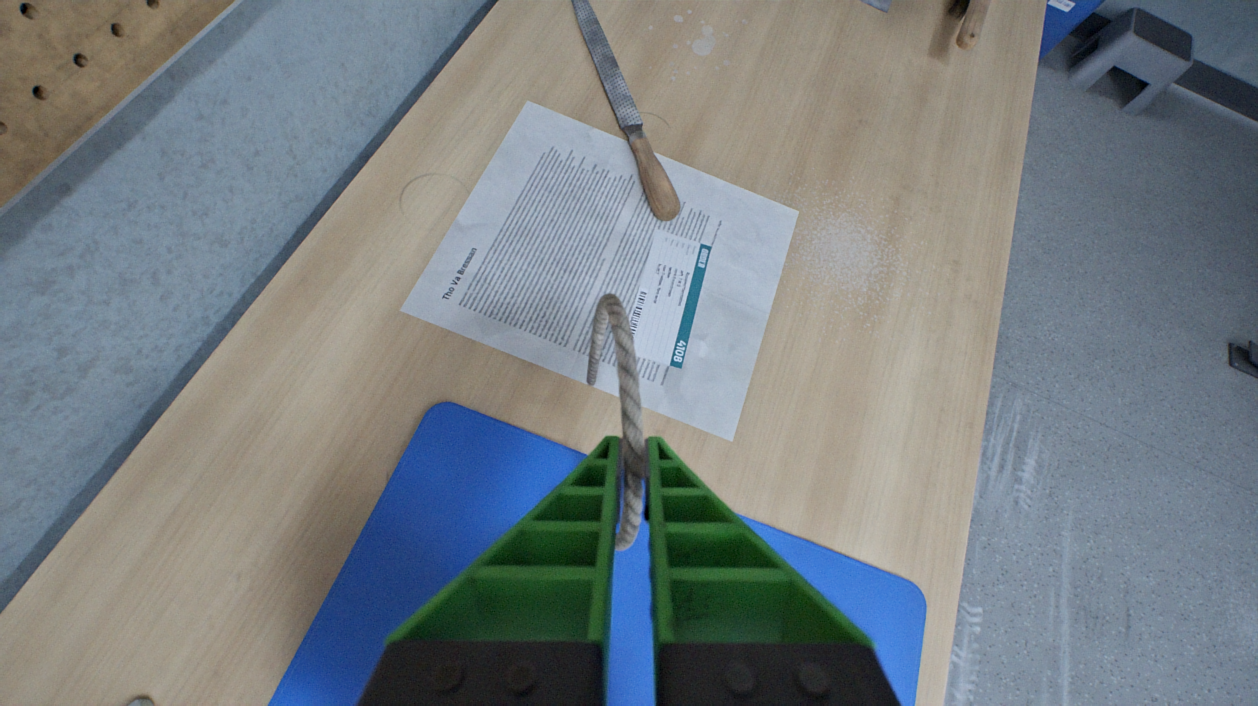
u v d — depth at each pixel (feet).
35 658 1.028
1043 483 4.847
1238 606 4.745
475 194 1.539
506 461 1.288
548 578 0.279
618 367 0.441
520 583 0.280
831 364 1.544
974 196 1.872
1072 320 5.567
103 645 1.052
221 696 1.055
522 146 1.624
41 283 0.922
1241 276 6.222
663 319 1.495
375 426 1.278
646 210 1.619
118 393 1.155
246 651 1.087
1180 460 5.184
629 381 0.432
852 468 1.444
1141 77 6.555
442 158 1.566
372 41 1.426
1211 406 5.479
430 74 1.738
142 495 1.150
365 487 1.228
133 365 1.160
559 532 0.321
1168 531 4.890
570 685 0.216
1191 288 6.018
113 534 1.117
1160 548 4.816
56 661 1.032
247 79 1.127
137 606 1.082
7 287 0.877
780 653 0.232
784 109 1.865
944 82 2.056
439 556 1.193
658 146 1.715
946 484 1.473
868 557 1.367
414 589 1.163
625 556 1.258
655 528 0.322
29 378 0.970
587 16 1.828
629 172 1.657
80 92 0.808
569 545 0.325
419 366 1.345
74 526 1.111
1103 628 4.467
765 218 1.683
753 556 0.313
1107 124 6.779
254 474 1.200
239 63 1.094
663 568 0.286
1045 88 6.822
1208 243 6.323
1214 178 6.761
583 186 1.611
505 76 1.710
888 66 2.034
